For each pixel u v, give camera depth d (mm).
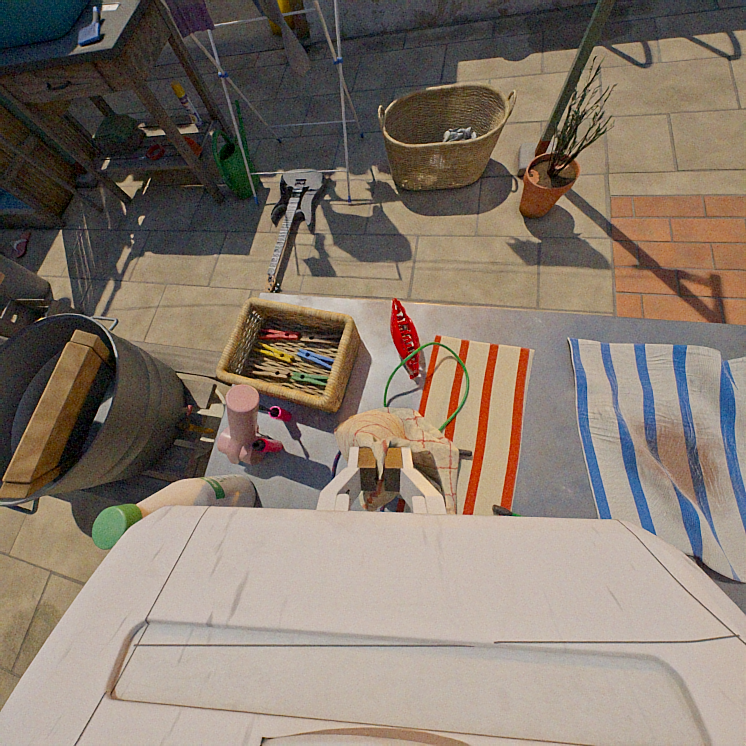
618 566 86
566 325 425
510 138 1568
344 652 74
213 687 69
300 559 93
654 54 1560
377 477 147
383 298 1426
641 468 348
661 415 370
